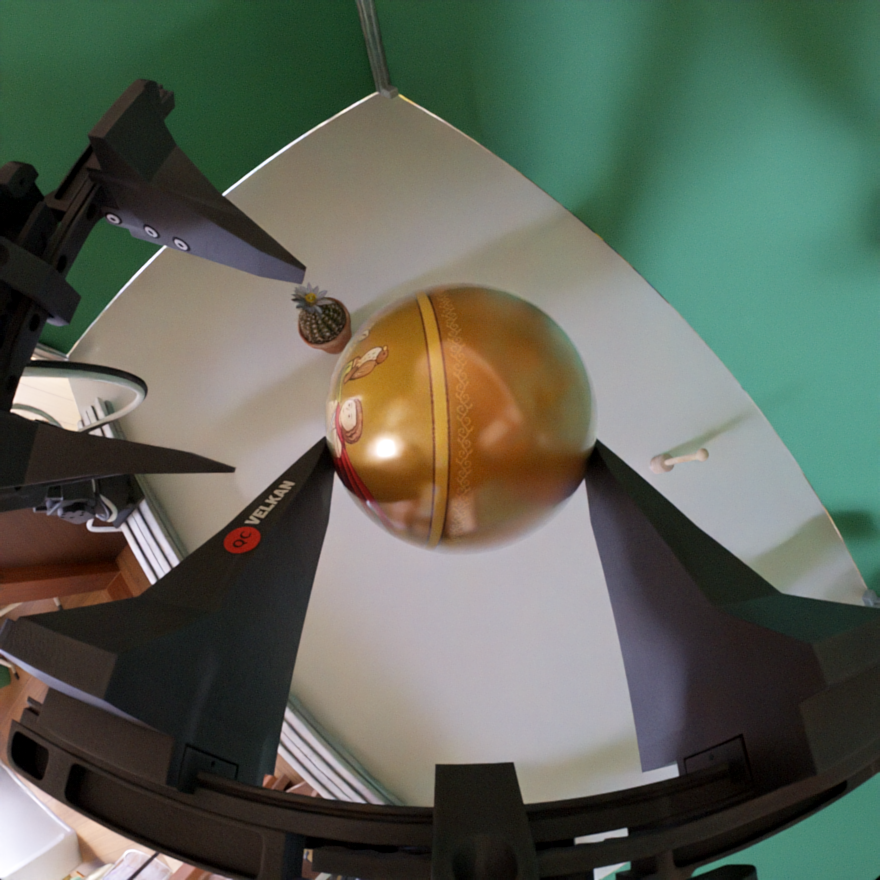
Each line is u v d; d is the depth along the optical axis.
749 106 0.199
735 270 0.342
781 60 0.145
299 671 0.431
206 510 0.471
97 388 0.515
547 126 0.404
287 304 0.507
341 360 0.089
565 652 0.417
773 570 0.409
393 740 0.411
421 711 0.416
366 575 0.446
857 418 0.295
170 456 0.096
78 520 0.363
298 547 0.086
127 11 0.212
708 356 0.459
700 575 0.062
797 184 0.214
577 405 0.076
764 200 0.254
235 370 0.498
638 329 0.471
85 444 0.083
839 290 0.241
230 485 0.474
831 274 0.239
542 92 0.362
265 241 0.109
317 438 0.475
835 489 0.377
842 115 0.138
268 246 0.109
